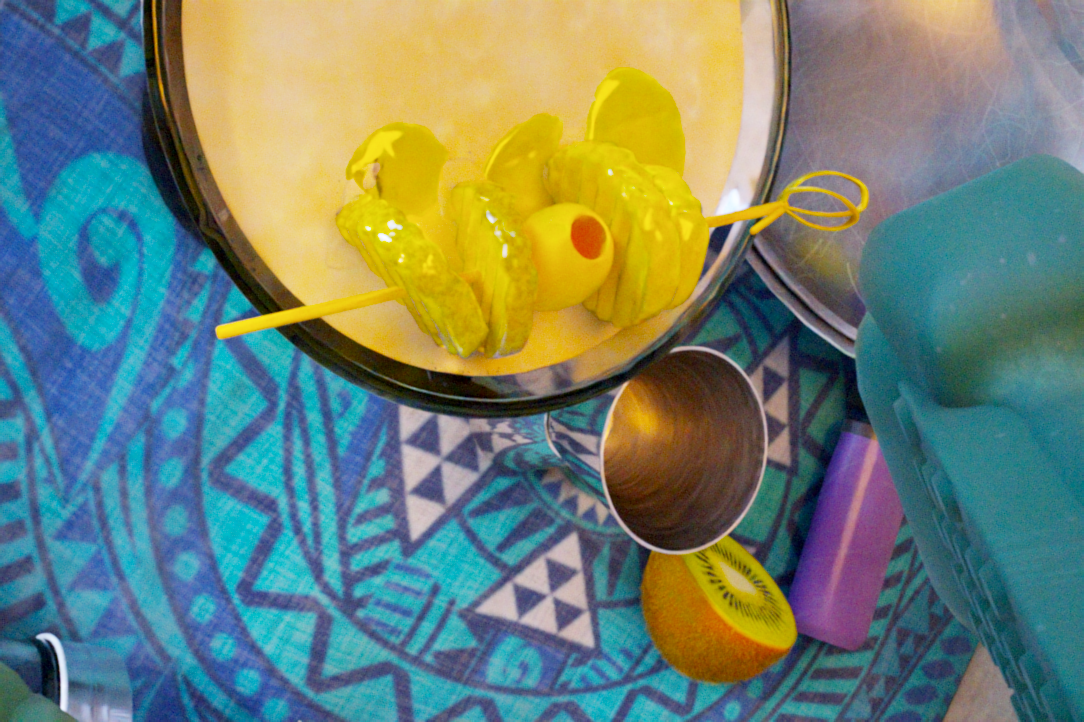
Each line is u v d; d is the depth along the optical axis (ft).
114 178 1.023
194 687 1.085
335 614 1.140
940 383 0.231
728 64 0.728
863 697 1.445
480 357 0.669
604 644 1.276
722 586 1.207
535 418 1.103
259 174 0.609
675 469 1.048
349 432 1.133
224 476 1.085
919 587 1.472
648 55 0.705
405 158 0.642
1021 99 1.085
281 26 0.609
